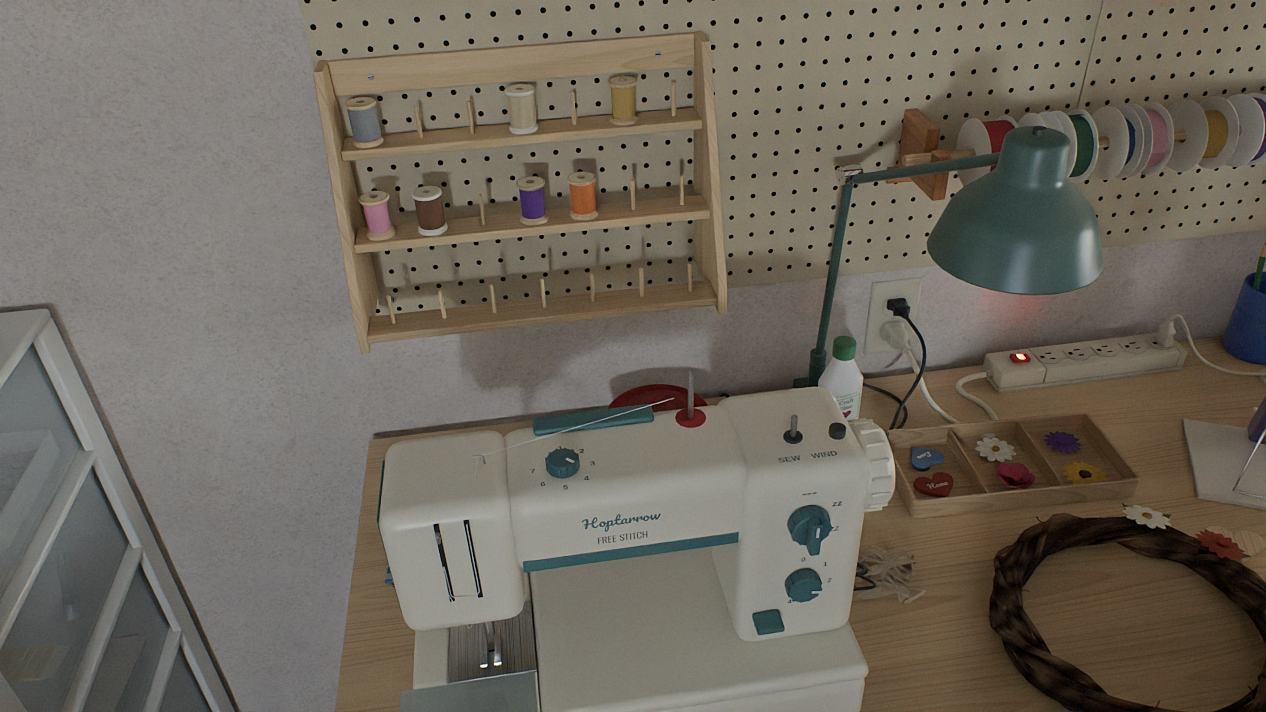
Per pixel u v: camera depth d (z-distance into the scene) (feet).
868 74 3.437
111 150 3.237
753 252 3.786
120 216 3.372
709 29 3.251
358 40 3.089
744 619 2.658
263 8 3.060
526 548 2.381
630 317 3.961
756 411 2.570
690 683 2.628
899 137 3.600
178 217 3.408
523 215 3.270
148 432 3.903
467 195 3.454
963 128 3.453
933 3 3.326
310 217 3.488
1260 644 3.009
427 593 2.383
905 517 3.530
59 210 3.325
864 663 2.670
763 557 2.508
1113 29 3.490
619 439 2.479
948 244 2.666
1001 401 4.096
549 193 3.501
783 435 2.455
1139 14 3.473
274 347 3.772
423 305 3.683
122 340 3.648
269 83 3.196
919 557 3.362
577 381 4.105
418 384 3.982
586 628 2.798
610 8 3.159
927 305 4.175
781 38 3.310
